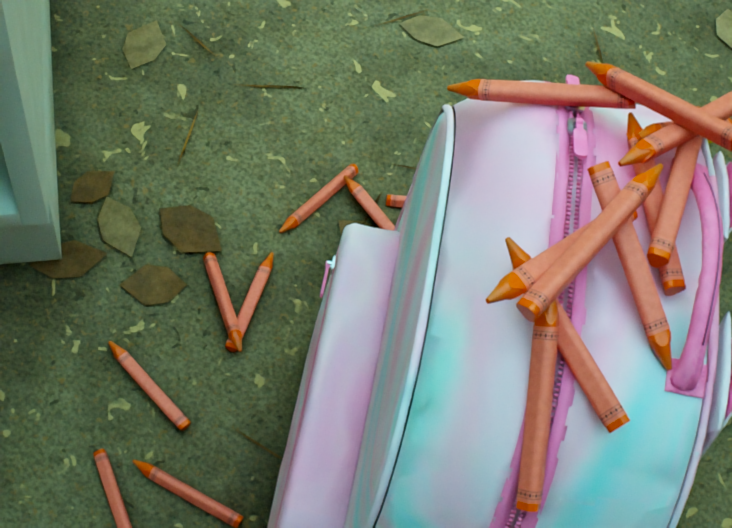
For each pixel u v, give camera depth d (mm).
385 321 705
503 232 507
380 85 1093
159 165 1024
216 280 940
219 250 969
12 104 713
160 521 823
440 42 1127
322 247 980
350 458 649
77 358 904
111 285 948
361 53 1116
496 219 513
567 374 459
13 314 925
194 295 946
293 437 726
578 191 511
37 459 848
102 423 871
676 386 454
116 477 843
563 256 457
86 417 873
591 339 466
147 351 912
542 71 1113
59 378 892
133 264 961
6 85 696
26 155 766
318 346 704
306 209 991
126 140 1039
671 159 531
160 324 928
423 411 483
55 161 1007
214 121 1057
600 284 481
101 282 949
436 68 1109
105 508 827
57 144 1033
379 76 1099
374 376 683
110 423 871
